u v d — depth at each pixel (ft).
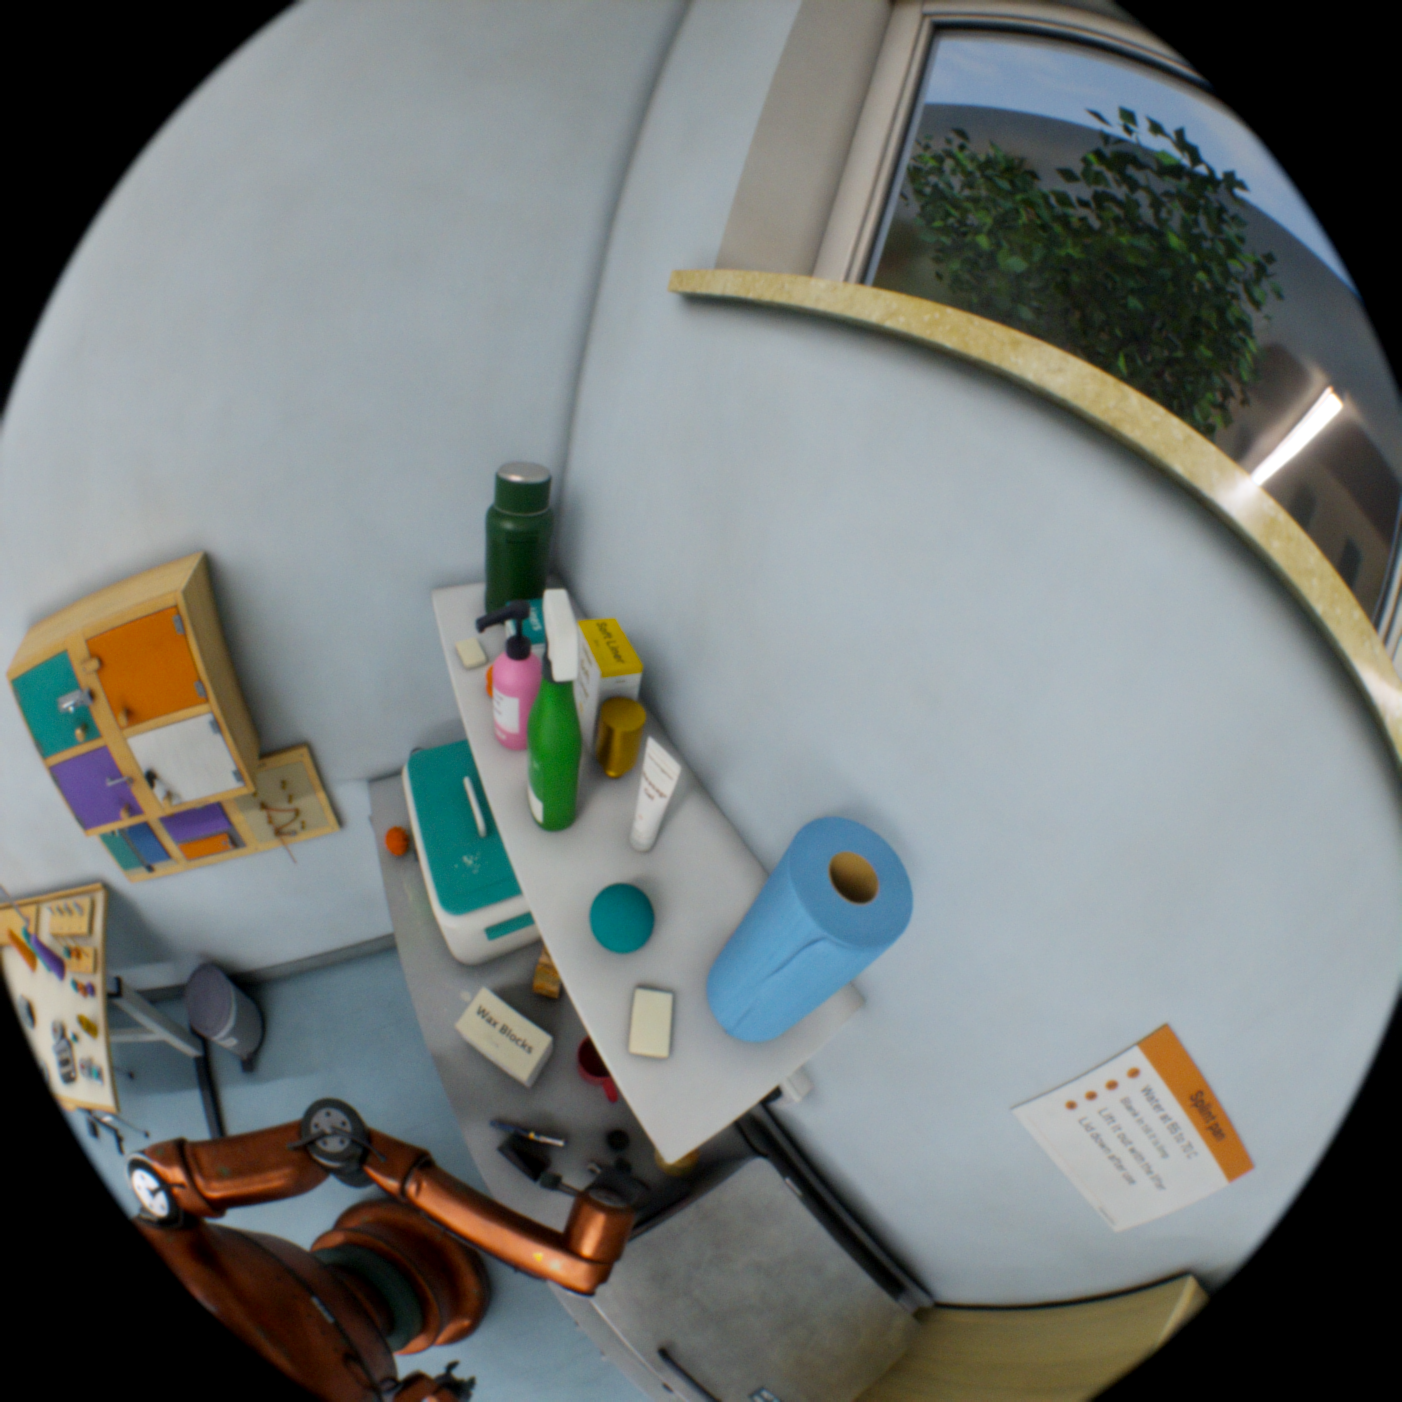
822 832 1.141
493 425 2.445
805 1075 1.925
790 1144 2.075
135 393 0.684
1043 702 0.937
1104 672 0.797
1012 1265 0.815
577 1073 2.259
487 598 2.616
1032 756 0.977
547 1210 1.551
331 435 1.823
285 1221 1.311
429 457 2.308
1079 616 0.829
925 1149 1.322
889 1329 0.855
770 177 1.283
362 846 3.566
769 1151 2.114
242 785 2.013
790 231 1.511
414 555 2.602
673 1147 1.030
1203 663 0.584
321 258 1.168
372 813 3.051
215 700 1.665
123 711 1.102
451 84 0.851
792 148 1.205
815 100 1.036
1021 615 0.952
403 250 1.449
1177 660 0.639
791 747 1.686
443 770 2.820
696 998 1.435
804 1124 2.008
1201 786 0.602
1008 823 1.049
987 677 1.055
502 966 2.621
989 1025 1.108
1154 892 0.699
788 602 1.576
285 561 1.999
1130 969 0.736
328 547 2.167
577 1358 1.525
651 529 2.182
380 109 0.735
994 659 1.031
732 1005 1.284
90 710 0.893
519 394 2.422
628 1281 1.081
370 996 4.014
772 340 1.372
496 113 1.140
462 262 1.698
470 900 2.264
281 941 3.353
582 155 1.584
